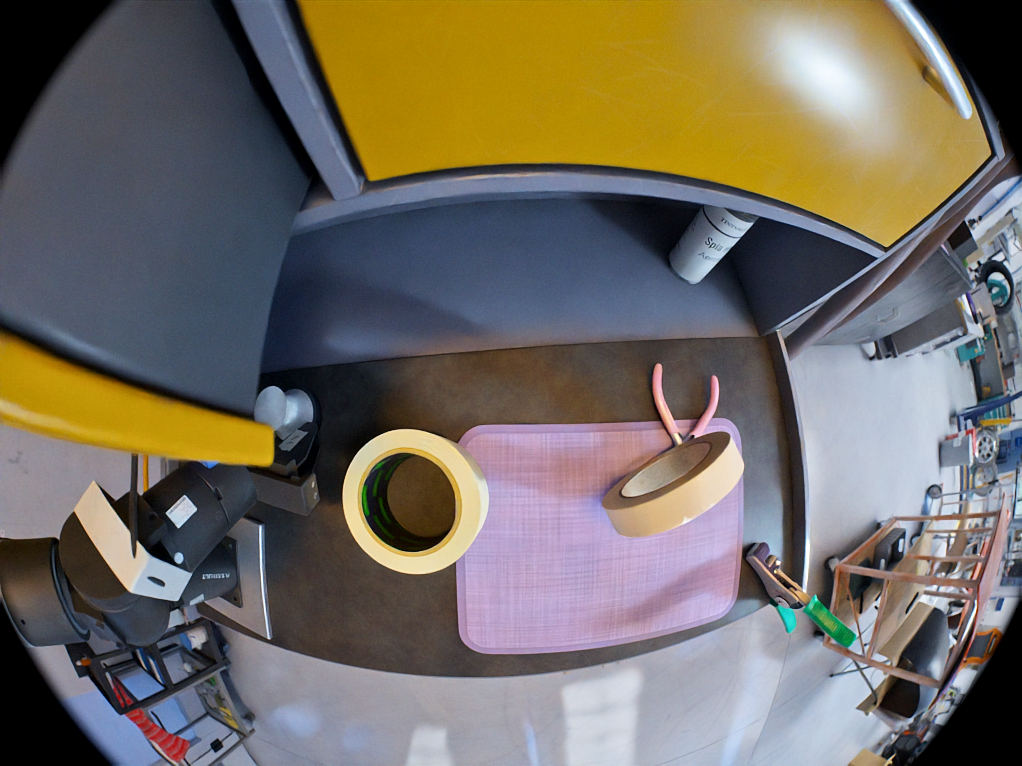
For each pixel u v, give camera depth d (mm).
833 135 59
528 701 929
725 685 886
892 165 52
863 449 1195
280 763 601
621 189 120
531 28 52
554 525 260
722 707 837
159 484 106
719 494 160
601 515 262
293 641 220
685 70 59
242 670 848
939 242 132
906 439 1193
